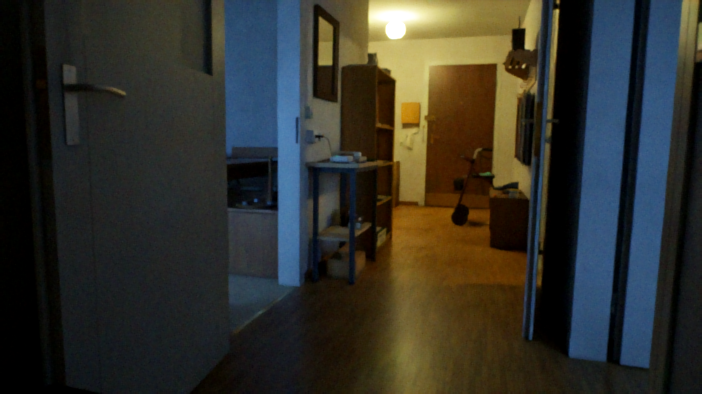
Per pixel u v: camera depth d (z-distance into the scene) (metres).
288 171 2.828
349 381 1.743
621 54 1.791
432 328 2.260
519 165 5.274
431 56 6.568
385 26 5.896
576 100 2.129
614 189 1.847
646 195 1.796
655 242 1.803
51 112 0.984
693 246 0.896
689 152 0.922
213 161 1.754
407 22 5.687
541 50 1.999
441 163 6.659
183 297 1.563
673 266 0.955
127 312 1.264
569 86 2.325
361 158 3.115
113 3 1.195
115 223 1.203
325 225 3.361
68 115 1.026
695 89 0.908
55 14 0.985
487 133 6.436
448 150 6.612
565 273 2.200
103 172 1.151
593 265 1.899
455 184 5.197
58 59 0.997
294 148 2.801
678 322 0.946
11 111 1.091
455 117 6.536
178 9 1.508
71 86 1.020
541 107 2.021
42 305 1.014
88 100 1.091
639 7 1.859
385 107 4.265
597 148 1.849
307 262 3.041
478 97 6.420
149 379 1.378
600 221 1.874
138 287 1.311
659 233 1.795
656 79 1.745
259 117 4.590
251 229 3.056
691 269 0.900
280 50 2.760
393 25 5.348
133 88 1.259
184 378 1.586
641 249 1.821
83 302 1.096
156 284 1.400
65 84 1.014
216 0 1.733
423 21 5.629
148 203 1.346
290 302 2.600
